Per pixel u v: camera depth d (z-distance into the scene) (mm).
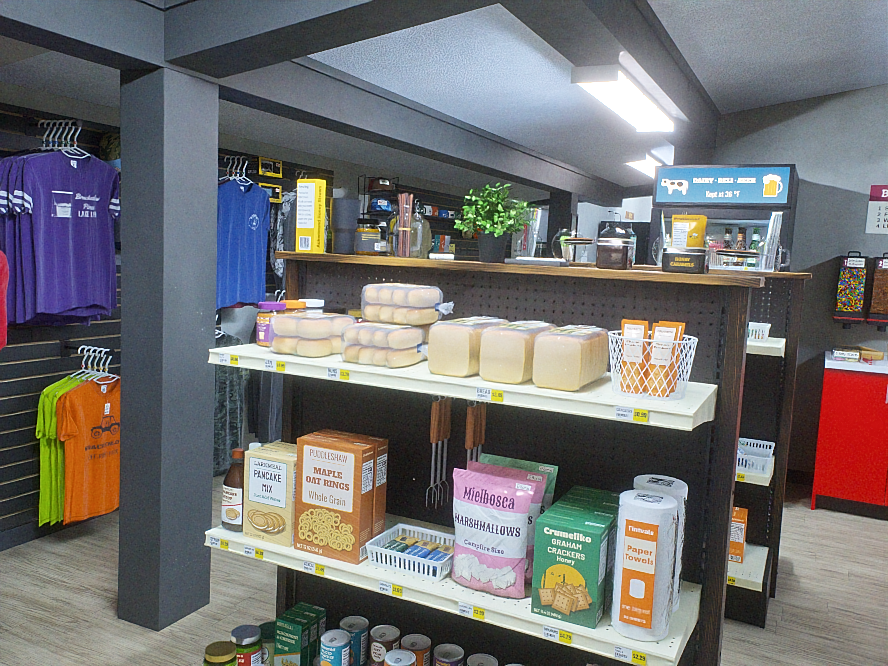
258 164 4544
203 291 2846
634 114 3742
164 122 2616
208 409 2926
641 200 14573
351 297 2213
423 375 1717
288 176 4984
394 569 1818
